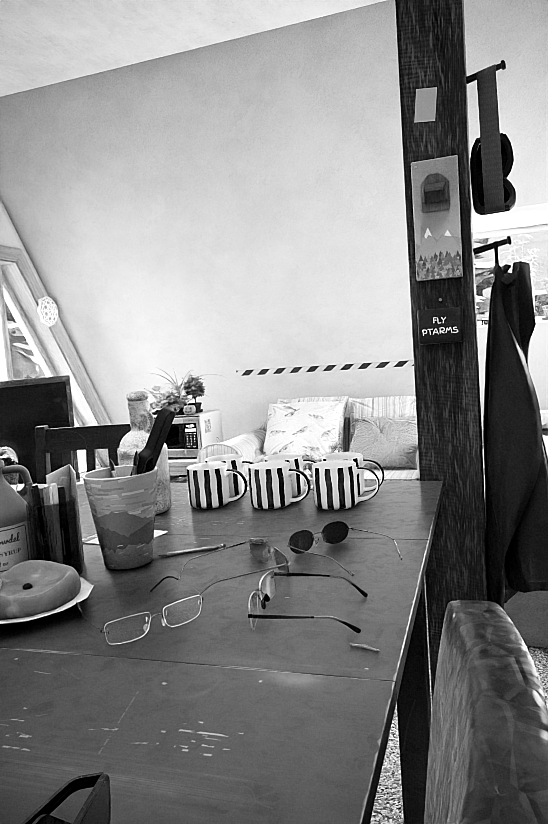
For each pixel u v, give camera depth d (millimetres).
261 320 4508
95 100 3814
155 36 3297
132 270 4504
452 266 1417
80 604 876
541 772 409
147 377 5107
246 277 4320
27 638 778
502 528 1414
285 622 769
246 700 602
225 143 3788
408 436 4157
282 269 4218
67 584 849
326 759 507
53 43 3296
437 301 1446
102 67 3597
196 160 3895
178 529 1224
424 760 1444
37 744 556
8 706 623
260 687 623
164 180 4025
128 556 1002
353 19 3242
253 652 698
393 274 4053
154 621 800
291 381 4785
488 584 1503
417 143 1426
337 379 4672
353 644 693
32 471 4063
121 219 4271
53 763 528
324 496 1278
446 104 1398
